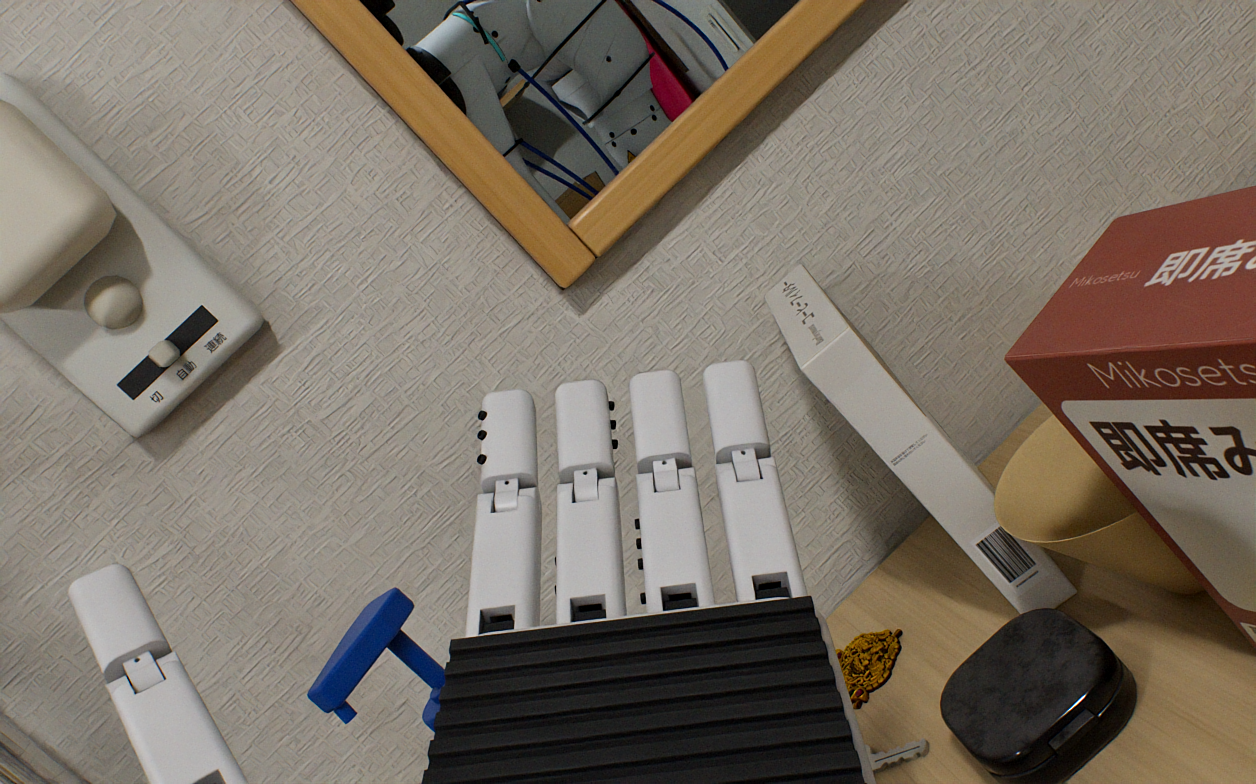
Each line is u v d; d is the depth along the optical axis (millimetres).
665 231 534
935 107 553
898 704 464
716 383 278
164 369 479
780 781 170
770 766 171
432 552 531
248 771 527
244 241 497
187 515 507
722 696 189
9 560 494
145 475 501
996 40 555
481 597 237
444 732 190
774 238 545
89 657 506
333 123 498
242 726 524
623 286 533
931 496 422
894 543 579
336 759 535
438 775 179
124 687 221
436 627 536
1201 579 334
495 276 521
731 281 543
